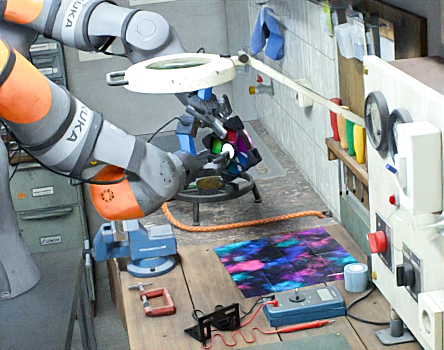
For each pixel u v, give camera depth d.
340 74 2.373
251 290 2.219
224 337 2.014
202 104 2.143
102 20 2.187
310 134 2.841
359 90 2.223
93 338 2.738
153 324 2.100
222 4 4.241
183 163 1.954
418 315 1.603
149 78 1.621
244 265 2.359
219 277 2.308
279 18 2.877
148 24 2.150
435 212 1.450
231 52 4.232
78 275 2.526
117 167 1.818
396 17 1.885
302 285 2.219
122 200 1.809
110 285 4.281
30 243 3.969
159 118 4.359
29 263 2.463
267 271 2.312
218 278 2.303
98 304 4.278
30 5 2.221
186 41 4.268
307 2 2.646
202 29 4.262
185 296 2.222
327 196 2.731
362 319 2.019
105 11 2.196
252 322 2.068
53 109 1.676
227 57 1.701
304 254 2.390
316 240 2.469
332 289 2.104
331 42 2.450
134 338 2.045
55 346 2.133
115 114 4.320
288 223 2.657
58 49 3.984
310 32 2.661
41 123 1.668
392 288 1.737
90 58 4.219
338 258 2.347
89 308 2.707
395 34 1.906
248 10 3.651
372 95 1.641
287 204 2.802
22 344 2.155
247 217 2.730
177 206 2.871
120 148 1.761
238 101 4.226
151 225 2.736
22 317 2.289
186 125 1.985
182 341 2.013
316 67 2.648
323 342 1.947
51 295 2.396
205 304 2.173
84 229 3.988
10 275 2.401
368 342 1.936
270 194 2.898
